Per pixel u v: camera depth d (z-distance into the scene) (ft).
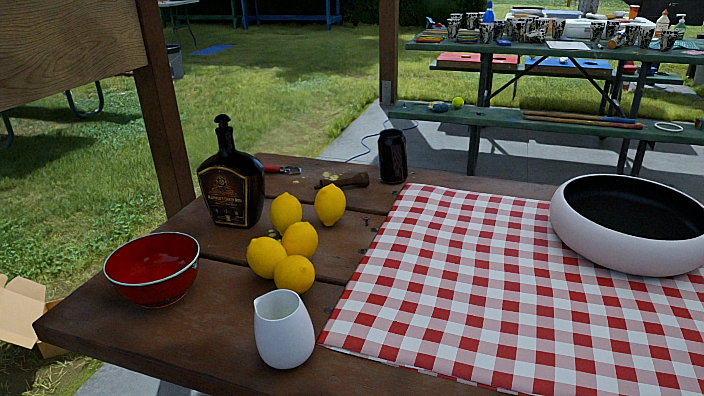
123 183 9.355
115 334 2.197
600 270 2.543
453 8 25.515
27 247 7.331
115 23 4.380
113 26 4.363
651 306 2.268
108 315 2.318
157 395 4.861
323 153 10.789
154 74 4.921
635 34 8.538
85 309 2.361
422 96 14.540
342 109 13.925
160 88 5.037
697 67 15.295
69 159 10.536
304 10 30.296
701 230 2.689
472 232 2.928
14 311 5.376
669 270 2.366
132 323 2.264
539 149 10.720
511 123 7.987
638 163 7.898
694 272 2.497
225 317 2.294
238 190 2.883
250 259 2.440
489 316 2.246
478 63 11.649
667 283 2.422
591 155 10.346
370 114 13.338
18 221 8.118
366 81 16.833
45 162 10.608
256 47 23.592
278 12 30.879
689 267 2.372
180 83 17.072
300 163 3.984
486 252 2.729
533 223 3.005
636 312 2.235
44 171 10.052
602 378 1.886
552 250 2.728
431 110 8.632
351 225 3.052
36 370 5.202
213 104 14.477
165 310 2.347
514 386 1.869
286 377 1.955
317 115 13.435
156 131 5.253
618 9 37.119
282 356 1.895
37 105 15.018
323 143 11.437
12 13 3.430
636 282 2.439
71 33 3.945
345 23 29.653
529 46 8.756
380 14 12.923
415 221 3.047
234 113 13.610
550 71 11.189
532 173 9.565
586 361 1.971
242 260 2.729
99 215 8.459
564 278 2.490
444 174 3.719
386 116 13.140
